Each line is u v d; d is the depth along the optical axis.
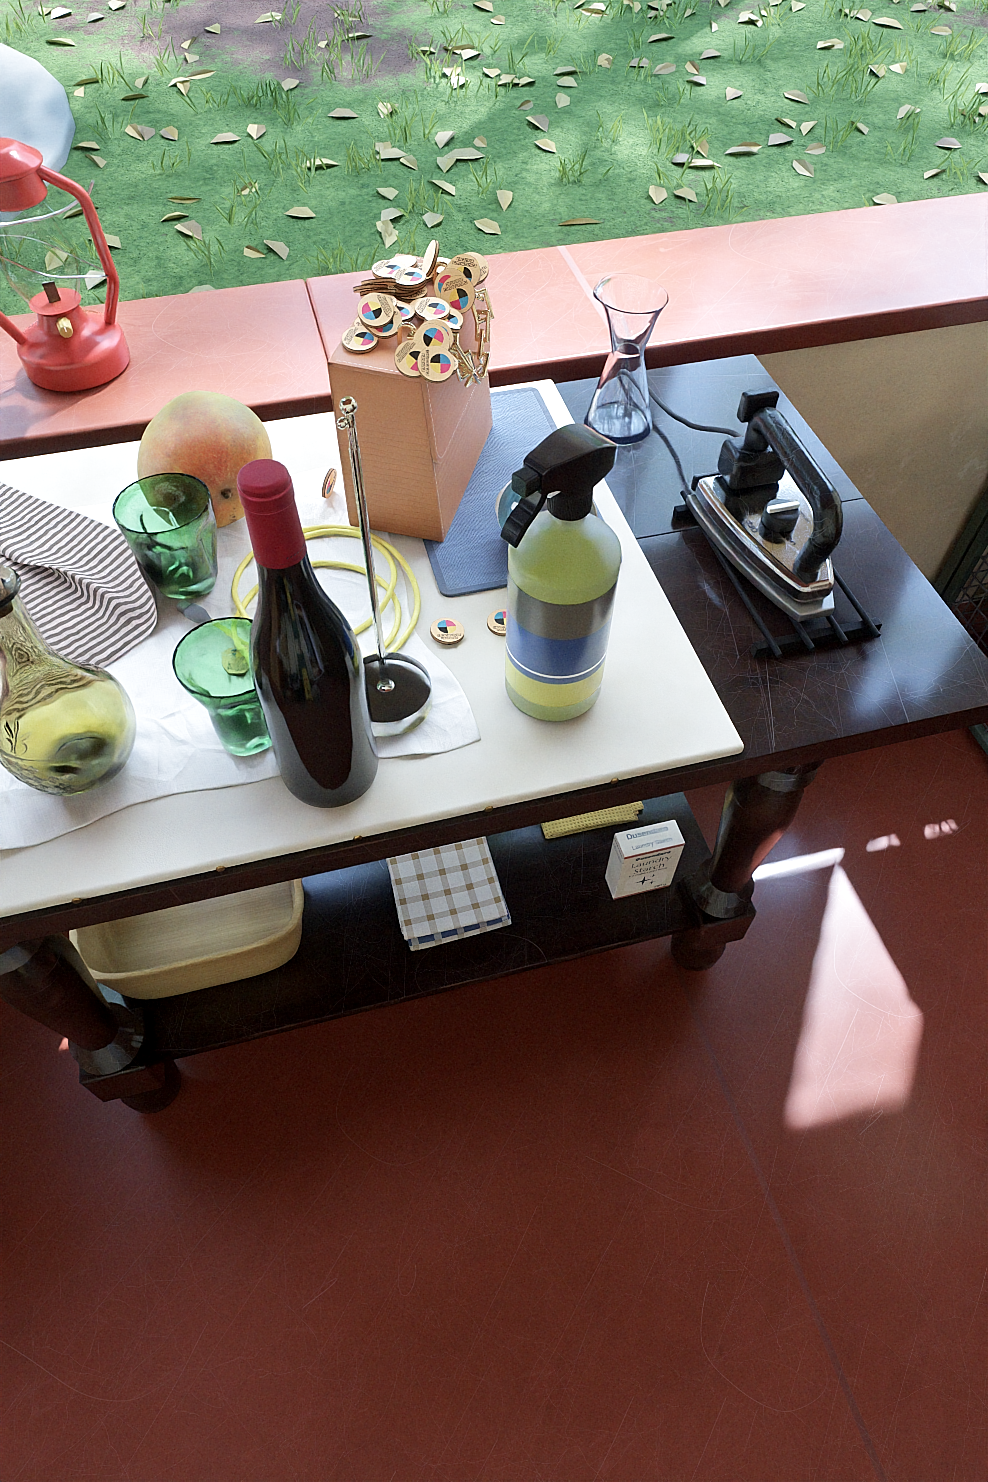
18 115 3.367
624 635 0.870
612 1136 1.363
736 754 0.805
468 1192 1.318
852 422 1.411
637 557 0.933
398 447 0.860
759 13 4.034
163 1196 1.313
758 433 0.891
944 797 1.715
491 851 1.416
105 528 0.950
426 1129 1.367
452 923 1.299
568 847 1.421
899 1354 1.206
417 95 3.508
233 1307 1.234
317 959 1.312
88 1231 1.286
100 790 0.764
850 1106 1.389
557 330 1.216
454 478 0.938
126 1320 1.225
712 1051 1.437
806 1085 1.407
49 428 1.087
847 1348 1.210
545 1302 1.239
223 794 0.764
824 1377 1.191
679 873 1.395
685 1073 1.417
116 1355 1.202
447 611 0.888
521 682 0.778
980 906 1.585
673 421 1.087
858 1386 1.186
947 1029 1.459
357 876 1.390
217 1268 1.260
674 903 1.366
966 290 1.280
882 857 1.640
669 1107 1.387
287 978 1.295
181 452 0.861
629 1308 1.235
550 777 0.775
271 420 1.140
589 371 1.202
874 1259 1.270
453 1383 1.186
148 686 0.830
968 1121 1.377
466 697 0.825
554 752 0.790
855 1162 1.343
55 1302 1.236
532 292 1.272
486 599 0.897
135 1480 1.127
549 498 0.653
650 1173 1.333
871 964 1.522
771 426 0.861
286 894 1.364
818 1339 1.215
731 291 1.276
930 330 1.310
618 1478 1.130
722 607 0.909
